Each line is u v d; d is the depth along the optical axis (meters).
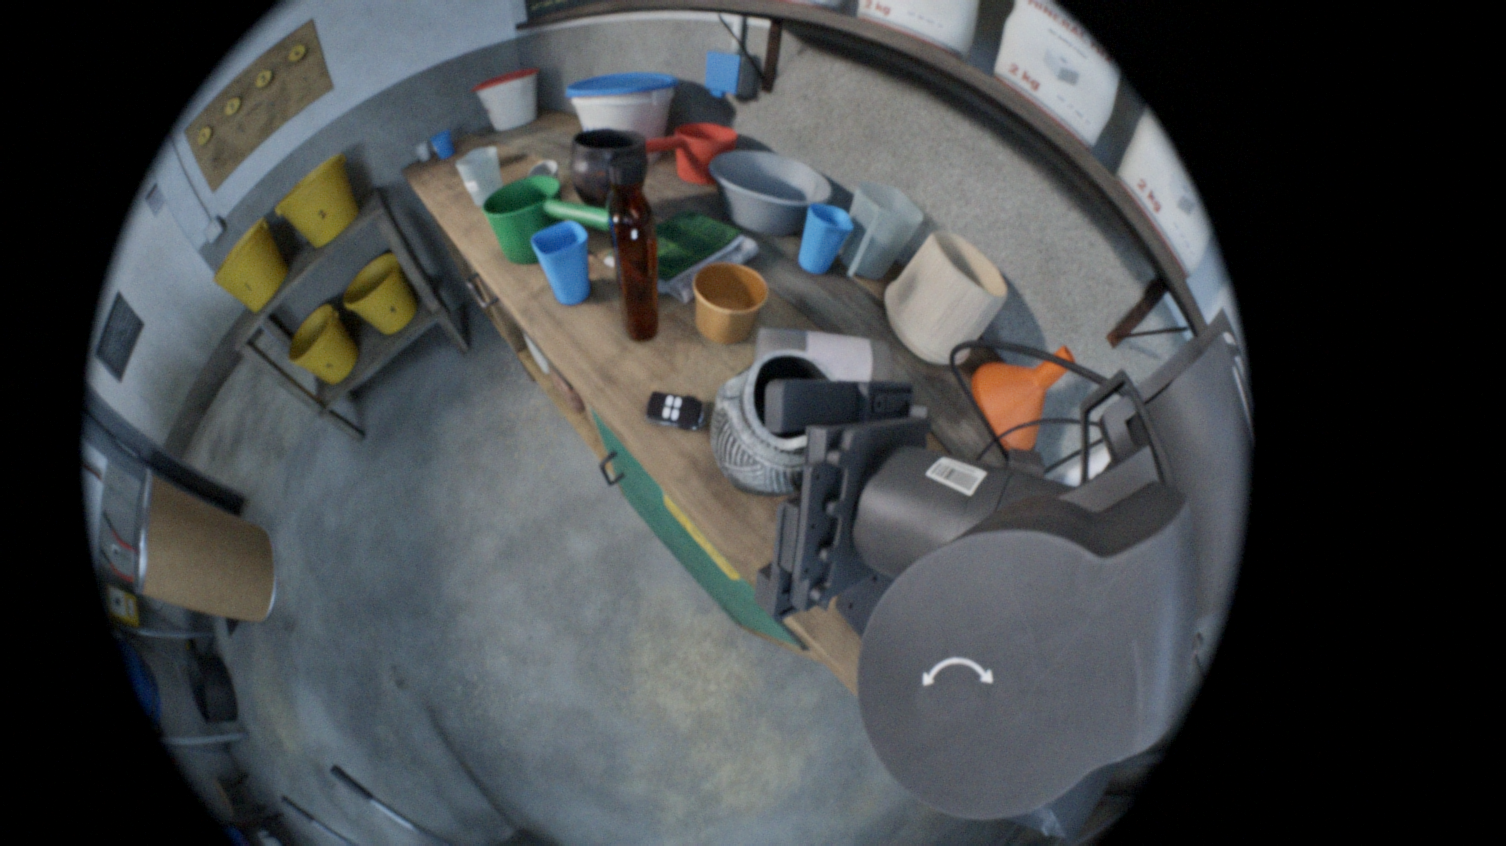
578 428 1.106
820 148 0.487
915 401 0.405
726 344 0.433
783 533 0.140
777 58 0.381
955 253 0.371
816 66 0.350
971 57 0.147
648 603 1.083
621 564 1.133
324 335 0.897
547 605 1.072
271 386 1.471
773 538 0.338
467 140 0.848
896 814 0.680
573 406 1.092
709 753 0.875
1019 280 0.346
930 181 0.374
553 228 0.390
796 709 0.929
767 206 0.459
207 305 1.010
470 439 1.308
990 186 0.291
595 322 0.446
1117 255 0.152
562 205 0.403
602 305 0.459
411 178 0.744
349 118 0.534
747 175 0.557
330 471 1.238
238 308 1.360
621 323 0.445
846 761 0.827
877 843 0.623
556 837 0.704
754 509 0.350
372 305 0.987
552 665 0.992
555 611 1.065
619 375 0.412
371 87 0.497
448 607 1.048
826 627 0.301
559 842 0.694
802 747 0.868
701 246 0.479
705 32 0.407
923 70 0.228
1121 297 0.178
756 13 0.211
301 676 0.820
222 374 1.476
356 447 1.290
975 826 0.519
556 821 0.738
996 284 0.330
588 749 0.875
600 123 0.530
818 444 0.126
